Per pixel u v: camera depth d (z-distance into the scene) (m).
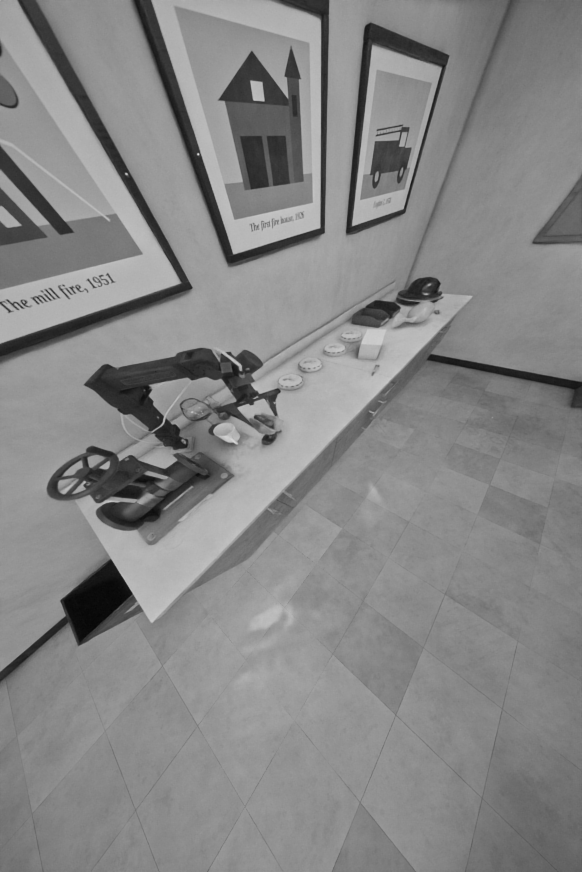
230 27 0.385
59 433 0.578
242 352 0.433
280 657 0.958
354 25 0.521
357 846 0.666
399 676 0.881
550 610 0.955
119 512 0.519
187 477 0.601
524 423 1.629
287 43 0.450
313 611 1.049
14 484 0.572
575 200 1.093
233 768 0.784
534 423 1.618
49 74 0.298
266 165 0.553
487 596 1.010
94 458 0.695
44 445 0.569
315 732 0.814
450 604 1.007
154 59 0.354
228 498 0.655
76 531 0.817
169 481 0.573
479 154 1.138
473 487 1.355
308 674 0.914
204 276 0.611
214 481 0.680
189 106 0.404
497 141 1.081
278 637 1.002
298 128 0.556
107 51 0.322
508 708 0.799
